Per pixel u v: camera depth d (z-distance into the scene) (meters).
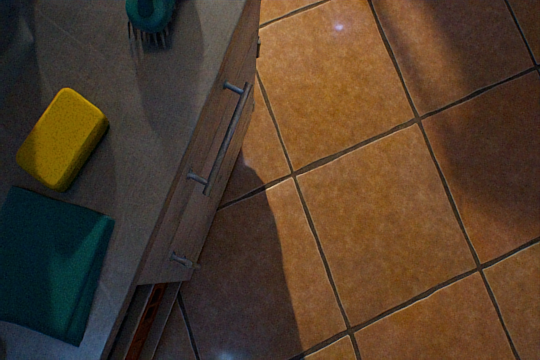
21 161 0.532
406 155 1.412
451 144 1.426
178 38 0.604
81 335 0.532
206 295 1.307
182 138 0.581
